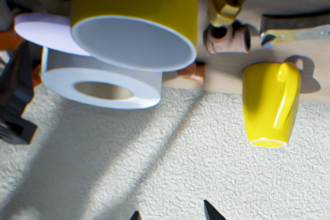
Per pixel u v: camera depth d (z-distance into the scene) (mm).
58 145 663
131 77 500
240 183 713
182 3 266
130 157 682
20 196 651
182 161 697
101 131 676
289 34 433
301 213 731
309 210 733
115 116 681
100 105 622
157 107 693
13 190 649
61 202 661
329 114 747
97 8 247
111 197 675
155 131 691
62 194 662
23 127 442
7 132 426
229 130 713
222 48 460
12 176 650
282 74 546
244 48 453
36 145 658
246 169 716
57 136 664
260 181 720
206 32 460
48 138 661
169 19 257
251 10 424
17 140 446
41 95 662
